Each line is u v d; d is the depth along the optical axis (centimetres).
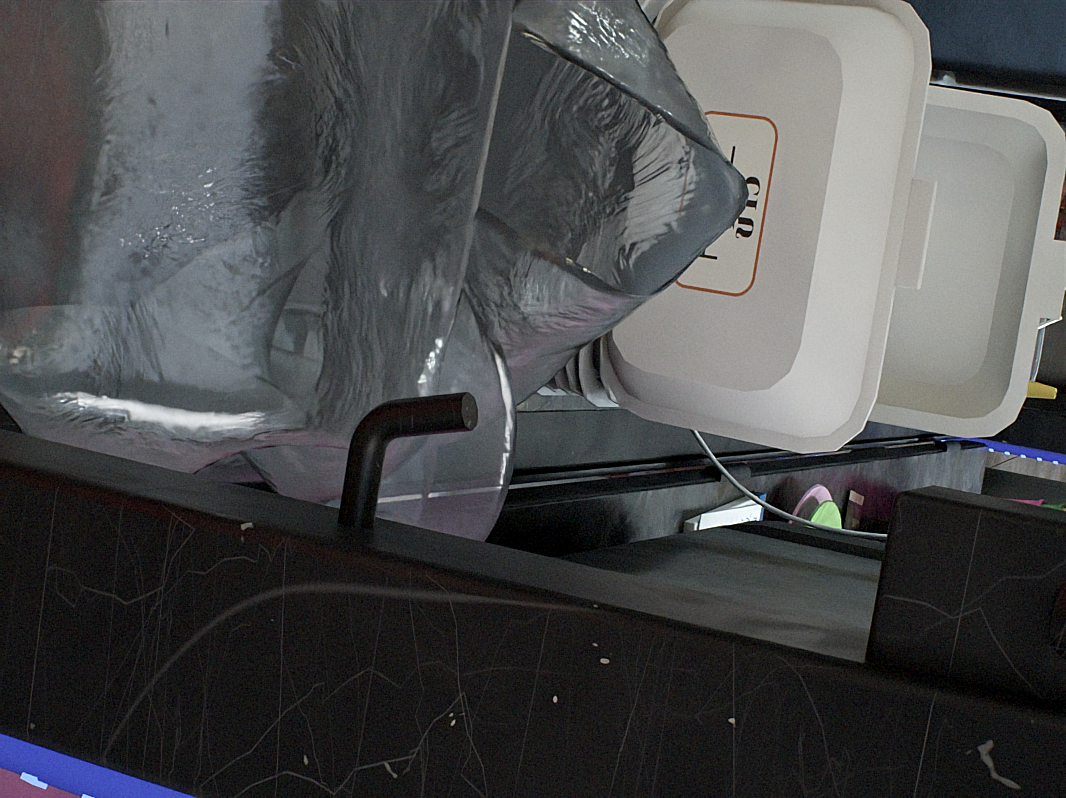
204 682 40.5
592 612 37.1
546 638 37.4
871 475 163.1
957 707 34.2
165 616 40.9
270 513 41.6
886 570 35.5
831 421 74.0
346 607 39.1
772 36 73.7
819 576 101.7
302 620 39.5
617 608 37.1
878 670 35.1
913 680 34.7
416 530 42.5
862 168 72.4
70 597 41.9
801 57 72.9
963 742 34.1
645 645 36.6
